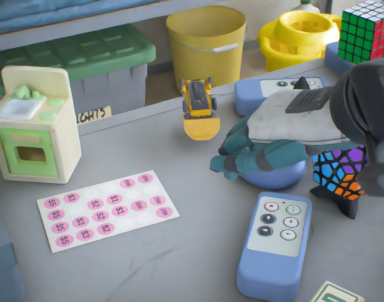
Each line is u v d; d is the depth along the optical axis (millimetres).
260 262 617
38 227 718
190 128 812
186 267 657
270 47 1954
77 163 820
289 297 606
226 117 903
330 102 486
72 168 800
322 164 696
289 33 1799
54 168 772
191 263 661
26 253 683
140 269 657
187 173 793
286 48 2035
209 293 626
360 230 696
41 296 631
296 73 1007
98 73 1886
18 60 1928
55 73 758
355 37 940
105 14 1804
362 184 420
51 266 665
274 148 530
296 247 635
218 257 667
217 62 2112
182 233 700
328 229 698
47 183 786
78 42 2021
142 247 684
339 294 568
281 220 670
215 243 685
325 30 1876
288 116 521
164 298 623
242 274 606
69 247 686
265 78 997
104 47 1977
